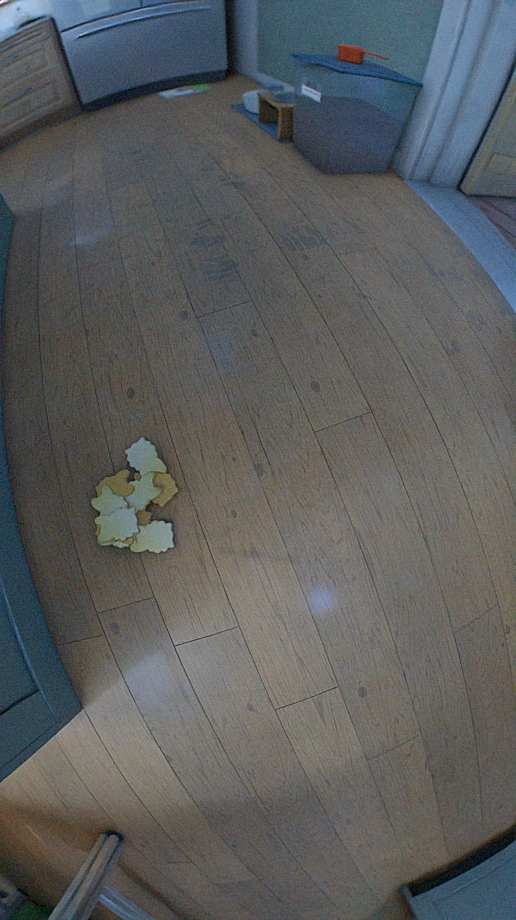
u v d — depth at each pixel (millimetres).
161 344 669
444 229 759
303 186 789
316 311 682
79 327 686
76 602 564
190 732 510
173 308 688
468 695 508
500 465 609
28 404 649
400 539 584
